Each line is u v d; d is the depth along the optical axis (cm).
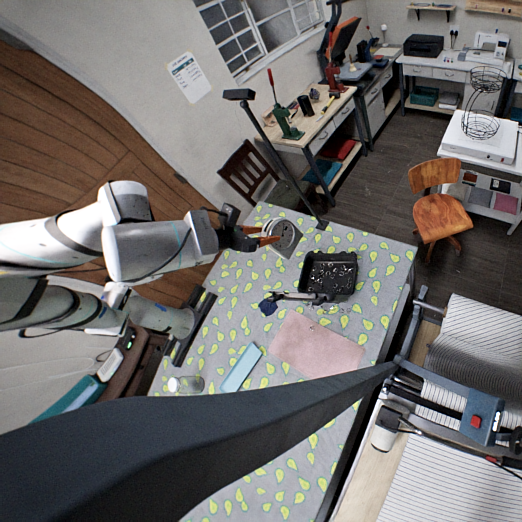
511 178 243.8
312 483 65.5
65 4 63.4
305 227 119.3
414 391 81.3
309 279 104.0
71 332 80.4
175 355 84.9
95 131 74.1
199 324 94.5
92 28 67.1
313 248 112.7
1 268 27.0
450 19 225.5
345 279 103.3
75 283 78.5
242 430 6.9
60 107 65.8
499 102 245.1
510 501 59.1
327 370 85.0
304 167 247.2
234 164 157.0
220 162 153.1
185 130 120.0
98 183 79.8
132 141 90.4
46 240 26.6
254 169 175.4
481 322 77.5
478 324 77.4
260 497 61.3
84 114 70.2
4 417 75.3
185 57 99.6
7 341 69.8
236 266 110.4
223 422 6.7
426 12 226.6
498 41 205.9
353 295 99.8
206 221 38.2
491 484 63.2
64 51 64.2
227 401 8.3
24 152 63.1
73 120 68.4
